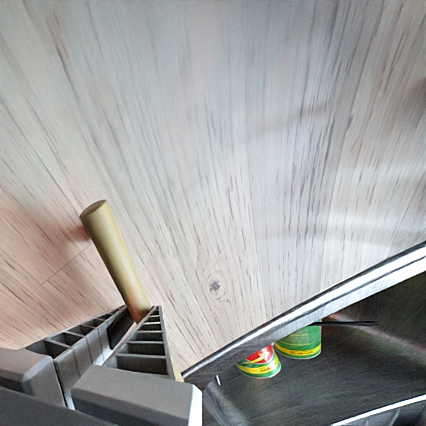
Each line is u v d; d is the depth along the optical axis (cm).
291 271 16.6
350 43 9.9
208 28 8.4
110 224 7.7
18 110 8.0
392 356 45.3
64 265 11.6
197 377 22.2
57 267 11.5
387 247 17.5
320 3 9.0
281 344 46.3
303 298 19.0
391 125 12.2
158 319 9.6
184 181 10.7
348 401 44.5
